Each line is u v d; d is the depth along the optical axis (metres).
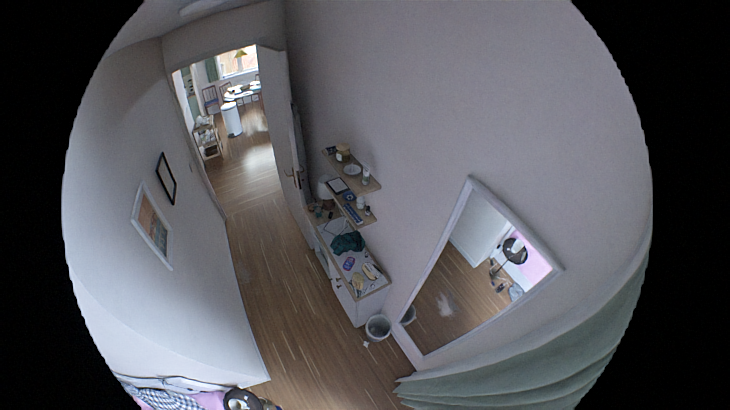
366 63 0.936
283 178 2.539
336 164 1.354
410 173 0.972
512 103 0.457
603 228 0.306
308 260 2.527
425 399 0.876
